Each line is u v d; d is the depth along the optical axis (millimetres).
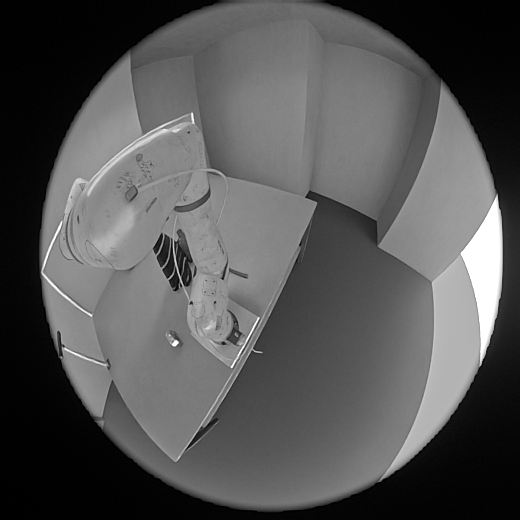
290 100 1039
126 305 601
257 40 496
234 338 504
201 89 1160
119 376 325
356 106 1110
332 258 1732
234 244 859
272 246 847
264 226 935
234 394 945
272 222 954
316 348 1186
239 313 626
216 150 1984
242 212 1015
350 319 1313
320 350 1172
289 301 1458
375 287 1487
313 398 912
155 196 112
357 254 1759
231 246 851
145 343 502
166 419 288
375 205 1976
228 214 1009
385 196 1758
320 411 824
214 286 441
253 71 861
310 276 1608
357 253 1768
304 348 1194
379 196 1830
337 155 1809
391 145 1190
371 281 1535
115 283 676
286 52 585
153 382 392
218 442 603
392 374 877
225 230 923
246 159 1891
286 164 1674
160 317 598
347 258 1728
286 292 1513
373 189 1824
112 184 62
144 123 865
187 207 270
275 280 732
